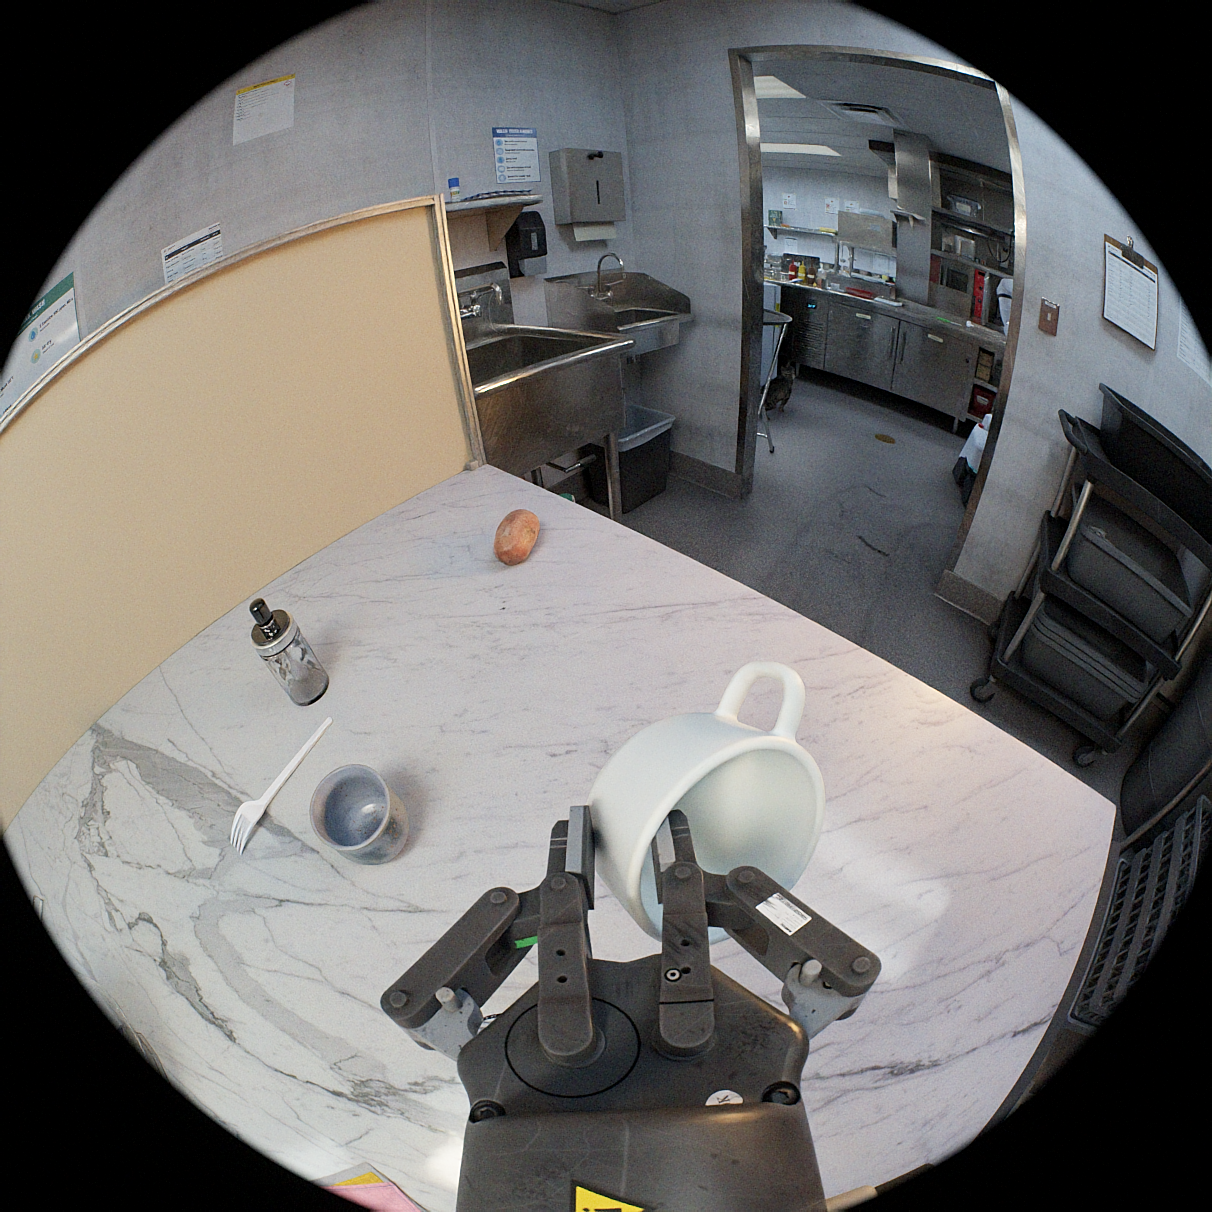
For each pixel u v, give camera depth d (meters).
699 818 0.230
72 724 0.460
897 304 2.713
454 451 0.961
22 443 0.248
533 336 1.488
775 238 5.648
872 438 2.818
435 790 0.473
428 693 0.570
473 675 0.588
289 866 0.393
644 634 0.622
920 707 0.499
